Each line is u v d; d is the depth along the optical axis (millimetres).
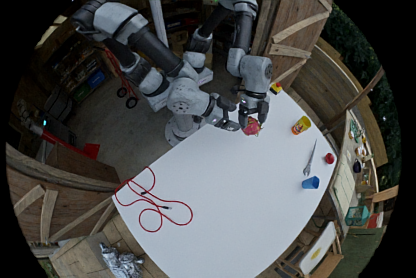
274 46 590
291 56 740
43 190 209
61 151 505
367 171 398
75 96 1516
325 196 1178
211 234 470
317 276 279
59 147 490
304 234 1032
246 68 271
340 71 698
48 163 406
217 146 602
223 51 1983
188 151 594
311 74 1266
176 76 293
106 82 1961
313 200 495
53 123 836
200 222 489
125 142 1457
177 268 405
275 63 807
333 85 985
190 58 617
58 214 344
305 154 587
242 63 272
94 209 733
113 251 841
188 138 615
